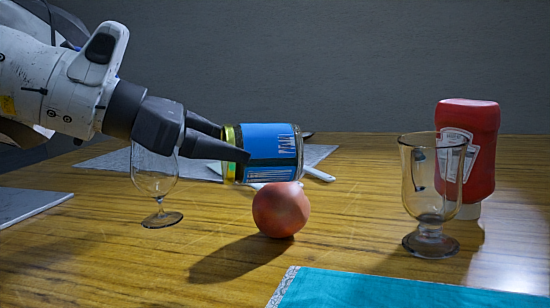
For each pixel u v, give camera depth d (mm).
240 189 773
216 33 2001
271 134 481
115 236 615
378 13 1703
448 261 484
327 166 871
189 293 459
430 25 1643
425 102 1726
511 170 767
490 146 549
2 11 473
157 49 2152
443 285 436
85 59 408
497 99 1623
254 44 1943
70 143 2573
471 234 543
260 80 1980
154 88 2224
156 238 598
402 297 421
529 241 515
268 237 576
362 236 559
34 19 488
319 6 1785
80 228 652
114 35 411
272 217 533
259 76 1977
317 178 801
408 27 1675
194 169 905
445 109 567
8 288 496
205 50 2048
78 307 449
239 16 1934
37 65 400
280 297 438
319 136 1138
